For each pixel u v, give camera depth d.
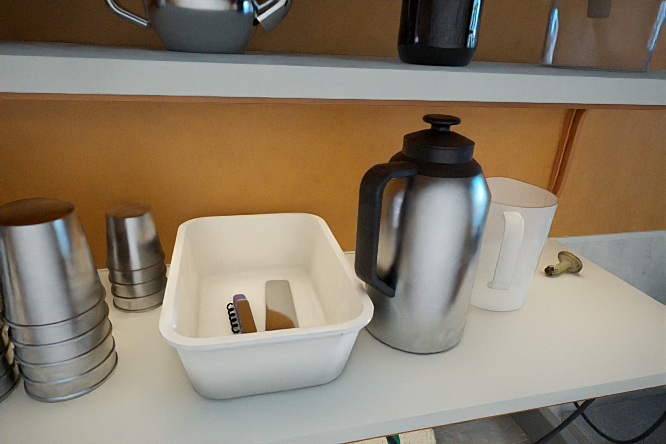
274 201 0.624
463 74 0.282
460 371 0.447
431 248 0.415
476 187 0.410
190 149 0.566
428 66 0.342
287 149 0.598
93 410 0.378
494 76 0.288
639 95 0.322
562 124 0.691
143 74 0.237
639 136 0.738
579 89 0.308
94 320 0.386
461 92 0.287
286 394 0.406
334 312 0.482
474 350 0.479
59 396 0.385
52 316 0.355
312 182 0.626
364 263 0.405
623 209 0.796
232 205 0.611
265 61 0.289
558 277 0.645
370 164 0.637
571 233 0.789
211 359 0.359
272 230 0.600
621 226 0.813
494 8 0.590
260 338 0.350
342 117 0.599
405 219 0.414
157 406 0.386
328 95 0.266
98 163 0.546
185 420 0.373
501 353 0.476
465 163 0.414
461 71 0.289
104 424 0.366
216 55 0.345
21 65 0.222
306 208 0.641
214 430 0.365
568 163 0.701
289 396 0.404
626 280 0.872
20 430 0.356
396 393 0.414
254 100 0.259
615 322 0.543
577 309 0.566
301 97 0.263
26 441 0.347
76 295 0.365
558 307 0.569
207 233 0.578
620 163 0.751
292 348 0.375
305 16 0.536
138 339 0.469
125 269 0.490
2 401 0.383
